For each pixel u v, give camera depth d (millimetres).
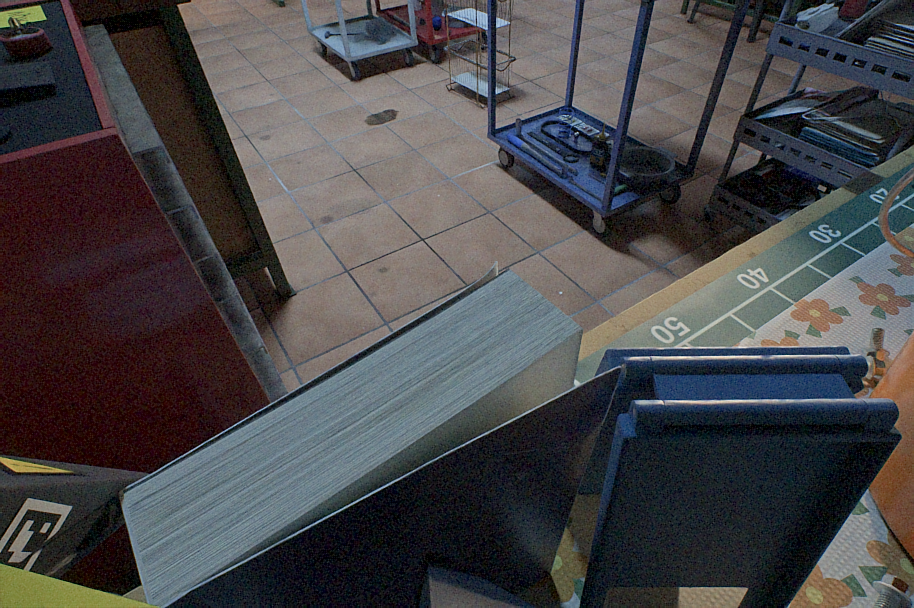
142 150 592
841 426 139
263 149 2373
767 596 199
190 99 1215
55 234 550
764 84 2734
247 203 1408
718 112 2520
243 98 2775
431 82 2863
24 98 606
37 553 88
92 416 712
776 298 389
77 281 592
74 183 532
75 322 619
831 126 1410
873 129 1356
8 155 500
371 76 2944
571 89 2216
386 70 3002
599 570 176
